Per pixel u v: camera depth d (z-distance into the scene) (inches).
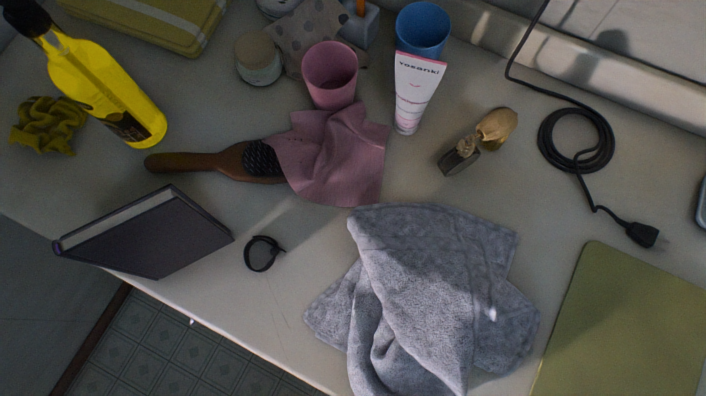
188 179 24.79
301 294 22.92
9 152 25.40
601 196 24.18
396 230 21.87
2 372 40.13
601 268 22.91
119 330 52.19
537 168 24.68
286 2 25.69
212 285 23.12
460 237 22.56
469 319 20.39
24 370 42.72
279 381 50.35
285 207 24.25
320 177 24.23
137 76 26.68
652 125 25.31
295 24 26.13
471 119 25.58
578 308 22.36
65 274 41.83
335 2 24.96
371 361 21.19
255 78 25.33
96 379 50.72
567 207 24.03
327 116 25.40
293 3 25.91
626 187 24.30
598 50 23.36
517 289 21.74
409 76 20.77
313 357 22.05
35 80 26.69
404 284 20.83
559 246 23.44
